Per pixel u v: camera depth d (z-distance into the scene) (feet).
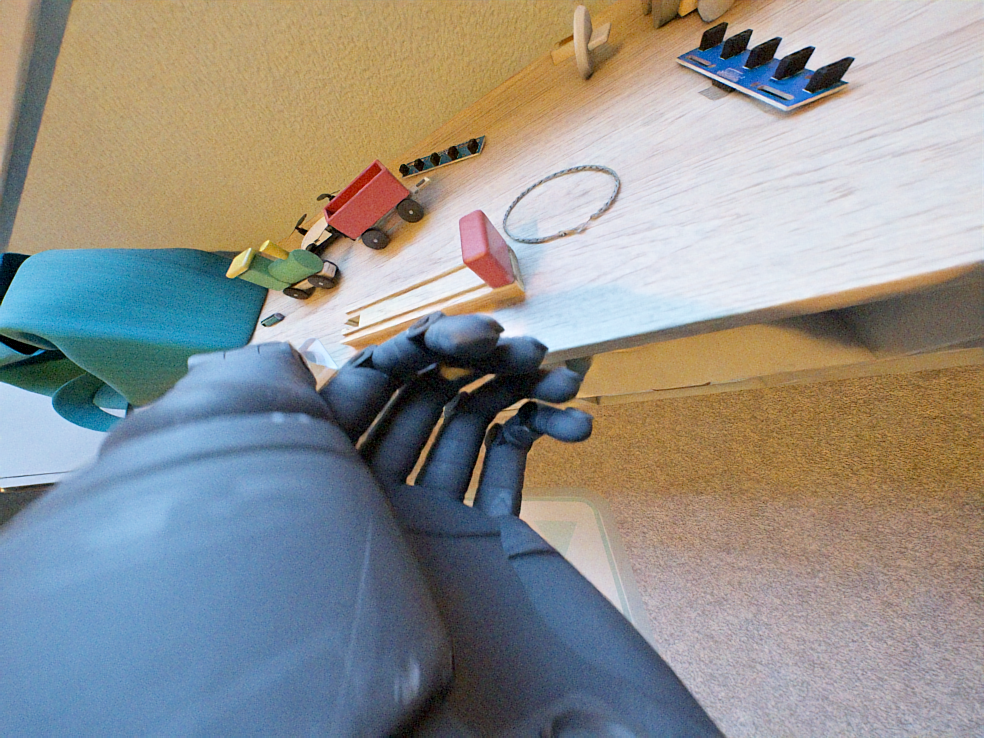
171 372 0.886
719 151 0.372
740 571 1.539
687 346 1.123
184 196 1.046
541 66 0.681
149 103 0.764
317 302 0.821
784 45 0.382
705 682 1.459
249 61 0.698
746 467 1.677
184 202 1.070
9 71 0.660
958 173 0.251
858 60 0.328
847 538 1.404
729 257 0.319
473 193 0.625
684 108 0.425
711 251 0.331
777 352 0.979
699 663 1.492
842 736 1.221
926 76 0.289
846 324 0.920
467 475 0.211
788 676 1.343
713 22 0.460
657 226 0.376
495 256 0.357
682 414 1.928
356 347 0.631
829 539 1.430
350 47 0.689
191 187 1.013
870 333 0.850
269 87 0.752
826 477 1.510
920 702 1.165
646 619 1.644
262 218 1.175
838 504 1.457
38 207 1.040
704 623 1.534
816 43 0.360
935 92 0.281
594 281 0.393
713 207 0.349
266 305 1.029
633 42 0.542
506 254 0.417
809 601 1.391
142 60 0.681
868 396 1.542
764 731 1.320
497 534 0.166
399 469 0.183
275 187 1.041
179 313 0.863
